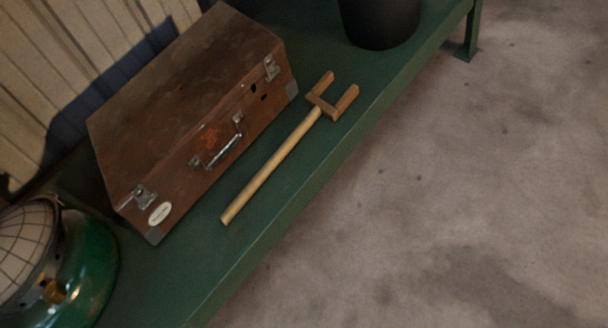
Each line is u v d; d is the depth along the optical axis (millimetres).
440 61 992
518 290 628
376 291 708
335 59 825
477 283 656
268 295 779
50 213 609
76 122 1092
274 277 798
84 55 1043
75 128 1100
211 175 711
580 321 575
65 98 1043
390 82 727
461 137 837
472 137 827
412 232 750
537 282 625
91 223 670
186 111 669
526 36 939
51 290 563
